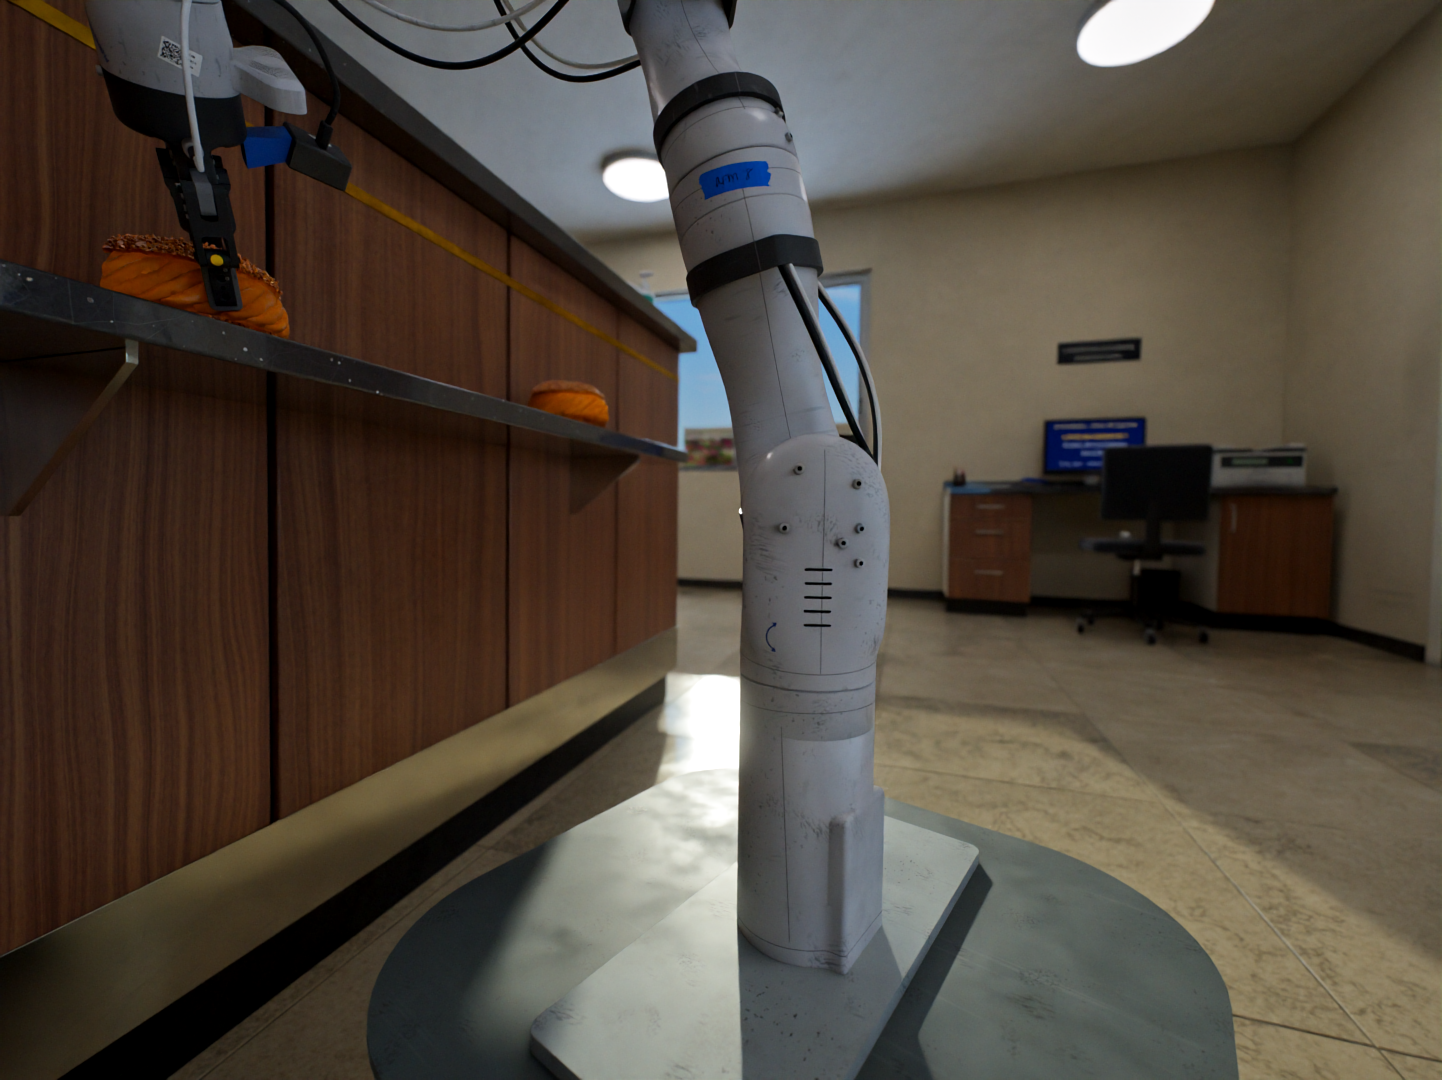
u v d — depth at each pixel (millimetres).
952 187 4022
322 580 746
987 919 437
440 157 851
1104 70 2948
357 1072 635
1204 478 2699
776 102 397
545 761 1272
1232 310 3591
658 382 1722
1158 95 3118
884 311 4213
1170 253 3681
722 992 355
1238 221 3572
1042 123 3353
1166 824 1168
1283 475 3147
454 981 374
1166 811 1220
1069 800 1262
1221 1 2546
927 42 2787
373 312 808
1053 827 1152
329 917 798
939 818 581
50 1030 513
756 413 437
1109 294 3787
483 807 1087
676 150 392
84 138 524
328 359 540
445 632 947
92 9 376
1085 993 371
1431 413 2522
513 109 3291
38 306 360
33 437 462
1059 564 3909
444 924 425
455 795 971
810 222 401
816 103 3212
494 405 757
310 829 734
